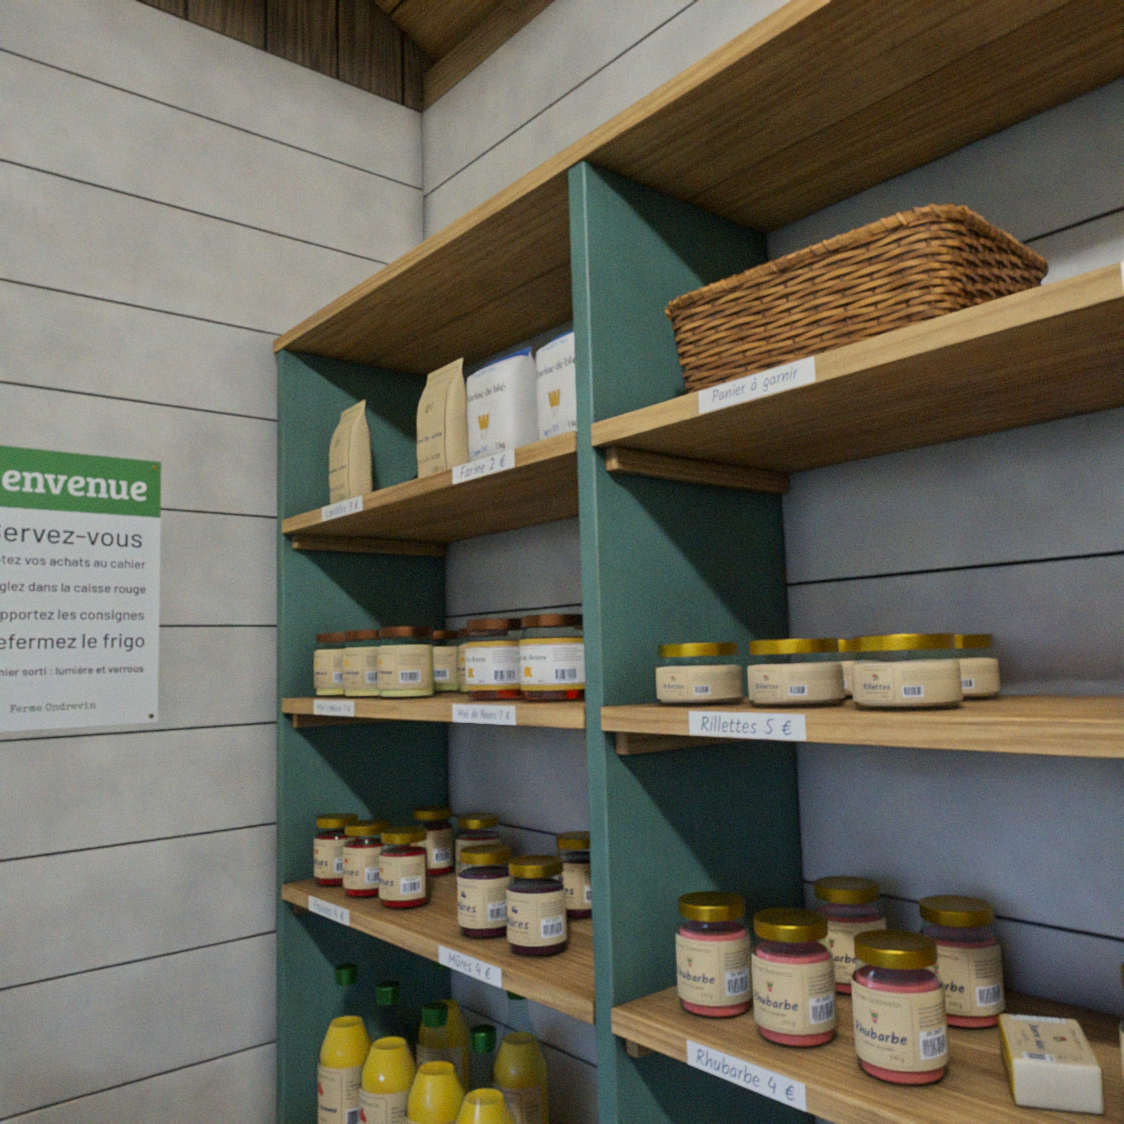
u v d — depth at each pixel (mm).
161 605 1550
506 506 1414
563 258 1329
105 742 1477
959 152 1072
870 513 1139
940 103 978
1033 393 868
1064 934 951
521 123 1713
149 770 1514
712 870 1083
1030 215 1008
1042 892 969
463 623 1783
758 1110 1092
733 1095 1068
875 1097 756
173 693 1549
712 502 1147
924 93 959
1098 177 957
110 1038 1439
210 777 1573
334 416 1719
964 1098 749
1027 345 727
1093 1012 917
